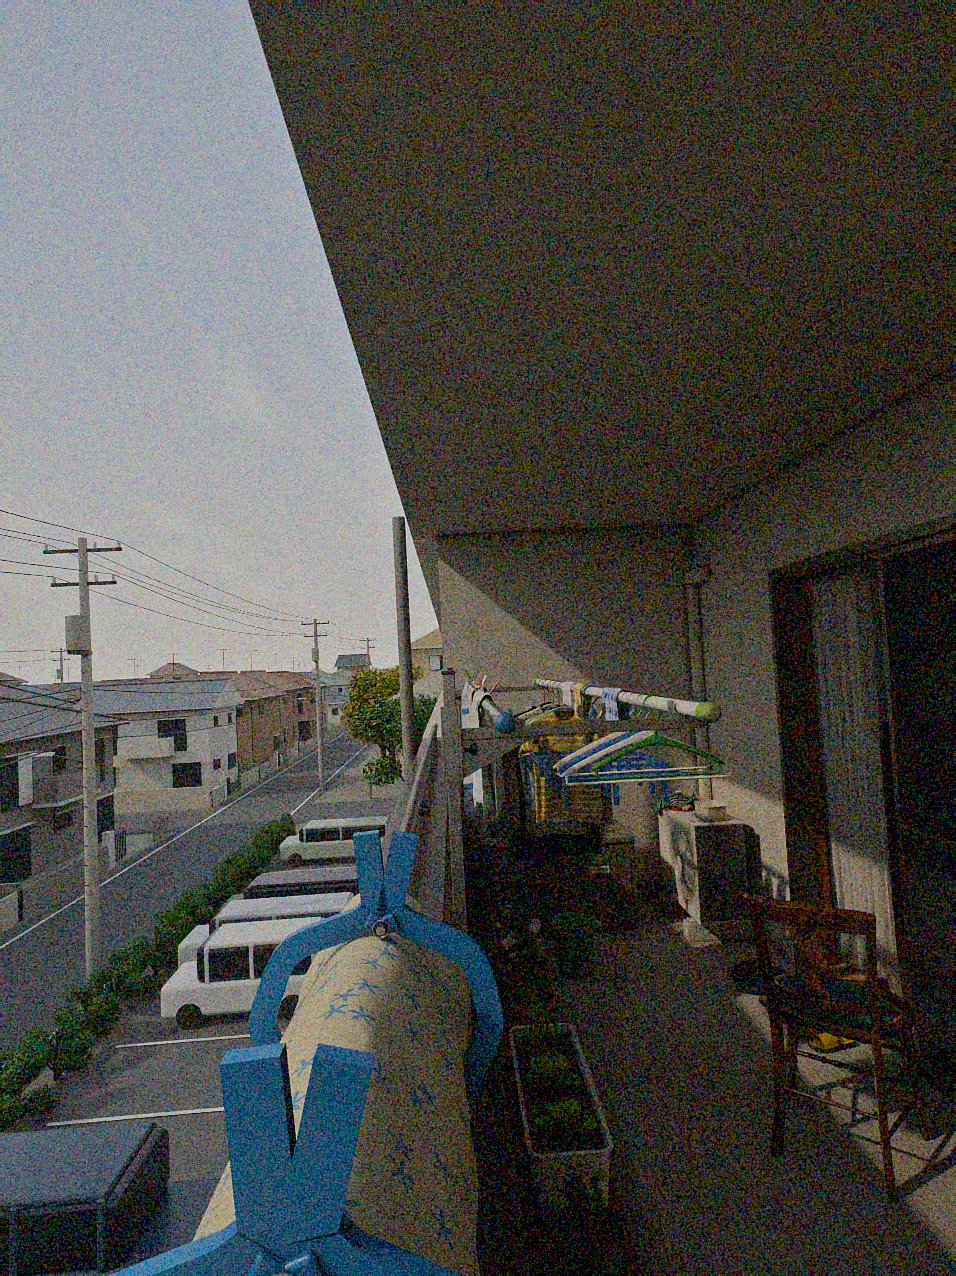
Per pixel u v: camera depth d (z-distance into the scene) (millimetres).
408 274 1671
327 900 19744
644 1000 3460
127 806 43343
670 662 4964
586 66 1121
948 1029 2661
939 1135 2445
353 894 20436
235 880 25522
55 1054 14534
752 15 1052
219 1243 428
